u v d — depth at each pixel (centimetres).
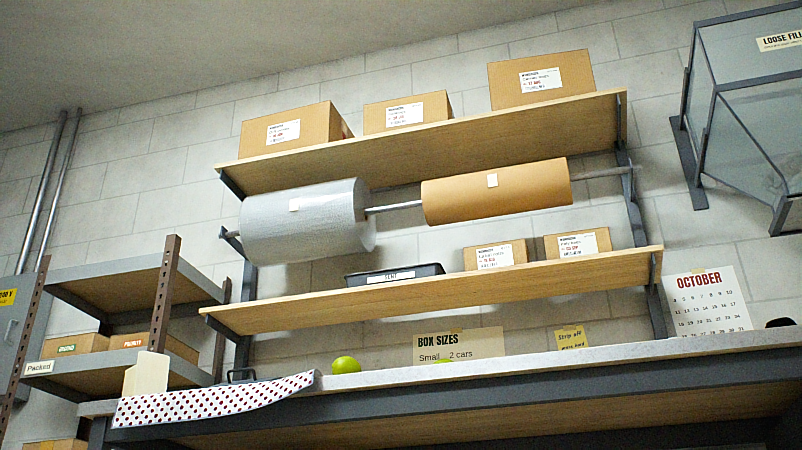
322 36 287.3
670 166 231.1
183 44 289.6
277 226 222.3
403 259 242.3
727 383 131.3
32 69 300.7
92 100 319.6
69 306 273.9
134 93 315.9
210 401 153.9
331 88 291.8
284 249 224.7
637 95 248.1
